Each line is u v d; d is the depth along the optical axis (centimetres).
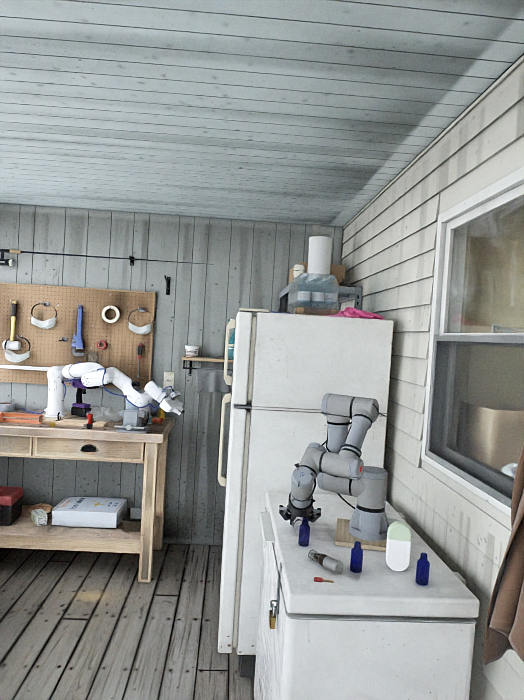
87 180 273.8
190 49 140.3
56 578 292.5
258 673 187.7
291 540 155.6
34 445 291.2
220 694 206.1
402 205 226.4
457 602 124.6
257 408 211.3
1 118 195.8
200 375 335.1
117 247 342.3
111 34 135.1
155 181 268.5
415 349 199.6
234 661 227.8
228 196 289.5
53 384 313.9
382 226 254.8
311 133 193.4
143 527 293.4
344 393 212.6
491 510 137.8
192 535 351.4
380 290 251.6
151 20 128.0
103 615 257.9
